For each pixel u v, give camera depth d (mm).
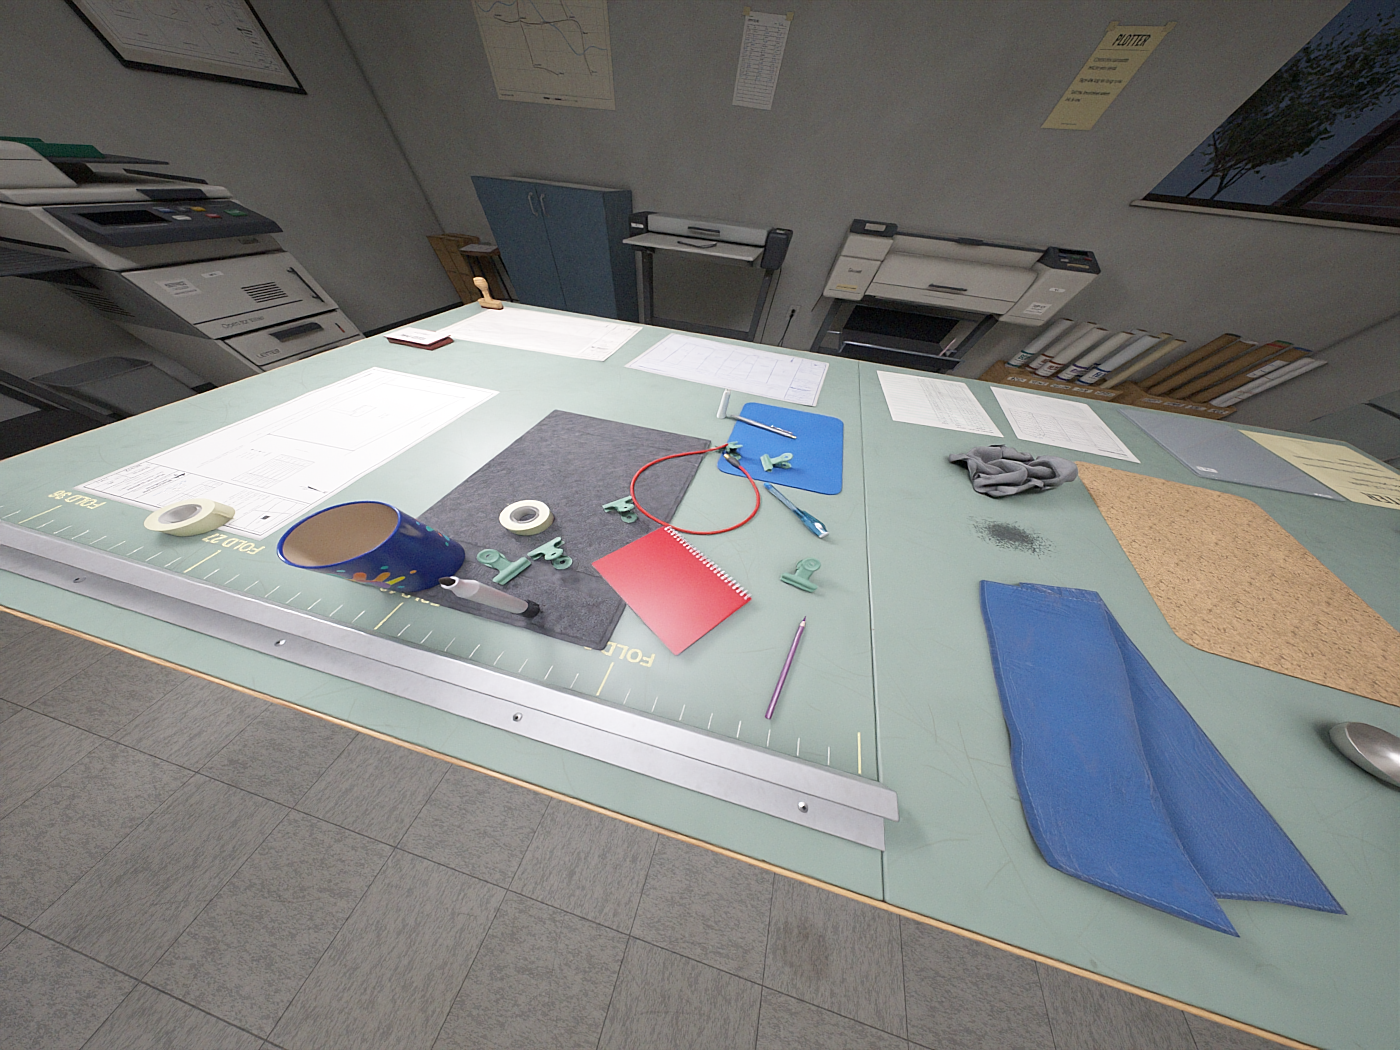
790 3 1339
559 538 344
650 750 237
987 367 2428
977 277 1624
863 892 199
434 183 2249
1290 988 186
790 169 1763
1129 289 1854
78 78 1200
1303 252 1583
